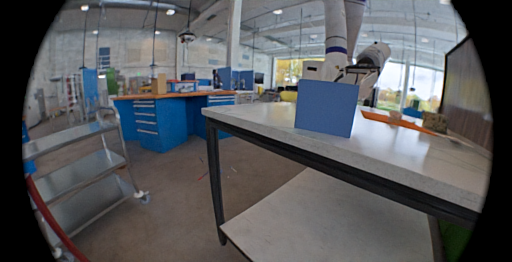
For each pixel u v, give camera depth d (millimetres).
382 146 248
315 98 300
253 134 401
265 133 355
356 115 665
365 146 244
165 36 10874
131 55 9340
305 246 654
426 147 255
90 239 581
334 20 492
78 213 585
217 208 721
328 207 929
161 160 1856
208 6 7049
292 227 780
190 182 1482
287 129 323
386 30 7376
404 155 206
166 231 877
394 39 8192
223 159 2037
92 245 549
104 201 783
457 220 97
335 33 501
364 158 208
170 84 2545
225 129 495
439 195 122
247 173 1740
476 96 363
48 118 4385
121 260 559
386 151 223
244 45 17515
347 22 607
